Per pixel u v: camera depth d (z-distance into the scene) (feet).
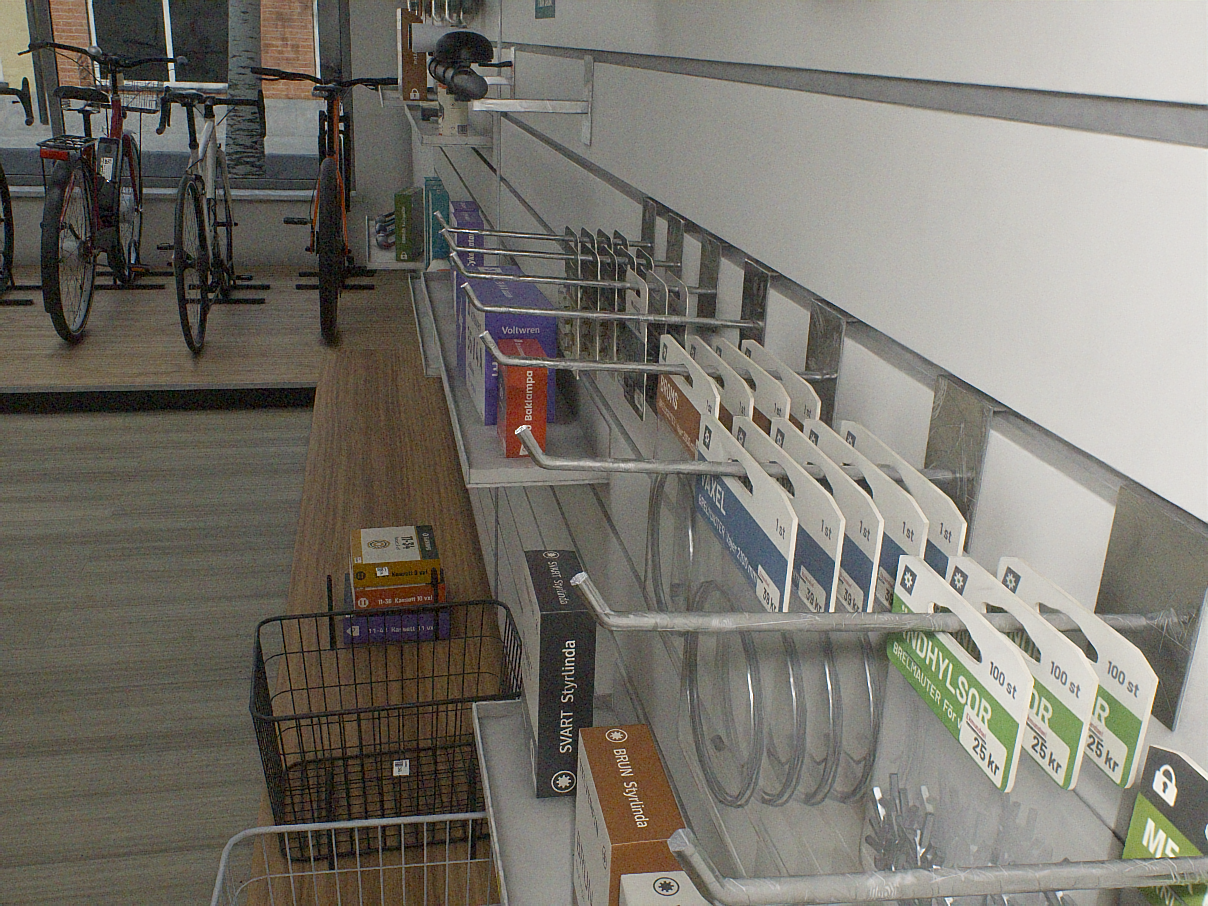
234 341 15.298
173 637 8.531
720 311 2.268
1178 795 0.782
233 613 8.915
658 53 2.686
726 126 2.193
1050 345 1.163
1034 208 1.184
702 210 2.369
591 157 3.536
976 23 1.285
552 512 4.565
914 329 1.455
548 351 3.790
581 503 3.901
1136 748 0.927
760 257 2.024
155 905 5.940
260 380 13.665
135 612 8.868
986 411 1.280
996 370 1.266
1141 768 1.043
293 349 15.036
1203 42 0.937
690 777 2.602
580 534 3.939
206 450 12.291
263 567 9.692
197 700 7.751
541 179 4.581
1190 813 0.771
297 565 7.528
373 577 6.524
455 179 9.193
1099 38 1.070
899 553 1.239
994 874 0.661
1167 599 0.994
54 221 13.567
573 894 2.492
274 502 11.023
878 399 1.566
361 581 6.515
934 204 1.393
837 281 1.692
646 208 2.829
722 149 2.222
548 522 4.682
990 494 1.286
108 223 16.582
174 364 14.159
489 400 3.798
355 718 5.884
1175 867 0.687
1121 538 1.053
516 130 5.308
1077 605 0.998
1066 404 1.139
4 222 17.763
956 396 1.345
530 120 4.840
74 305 16.853
